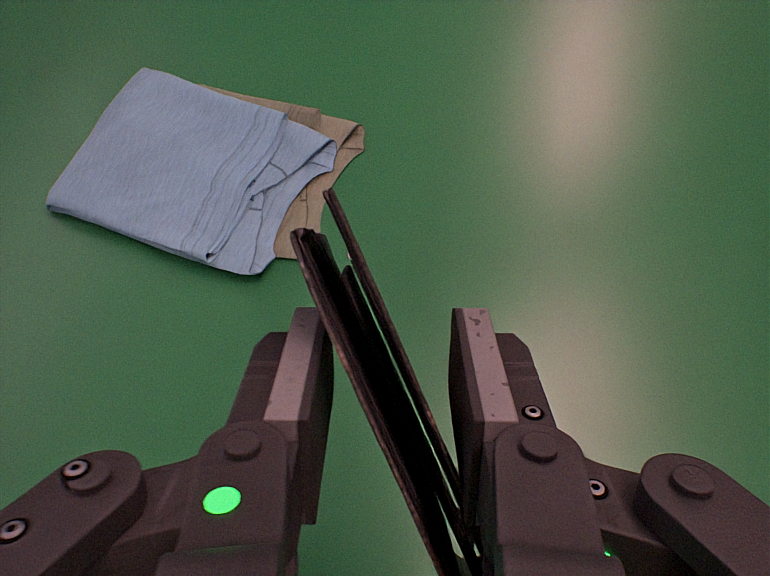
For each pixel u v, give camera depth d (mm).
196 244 413
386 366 130
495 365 103
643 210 437
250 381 106
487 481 88
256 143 453
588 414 366
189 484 85
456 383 116
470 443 95
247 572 61
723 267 412
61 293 421
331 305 112
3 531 71
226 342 398
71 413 378
